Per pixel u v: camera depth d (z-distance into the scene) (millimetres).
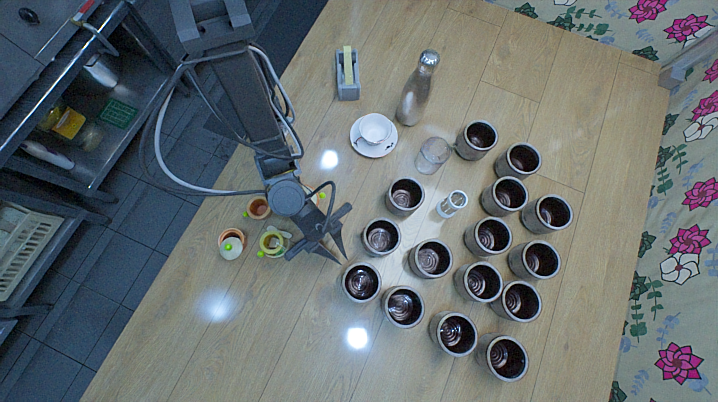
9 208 1309
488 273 634
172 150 1649
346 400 597
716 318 493
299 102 778
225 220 692
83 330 1401
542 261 654
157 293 647
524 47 834
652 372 549
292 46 1838
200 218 692
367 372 611
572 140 758
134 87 1524
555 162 741
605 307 651
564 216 651
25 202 1126
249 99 416
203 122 1699
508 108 781
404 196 698
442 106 780
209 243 677
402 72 806
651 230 676
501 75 808
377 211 702
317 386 603
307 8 1919
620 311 649
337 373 610
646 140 761
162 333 626
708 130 649
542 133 762
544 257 648
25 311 1298
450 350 587
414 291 586
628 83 806
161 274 658
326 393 600
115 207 1561
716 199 572
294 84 792
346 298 649
